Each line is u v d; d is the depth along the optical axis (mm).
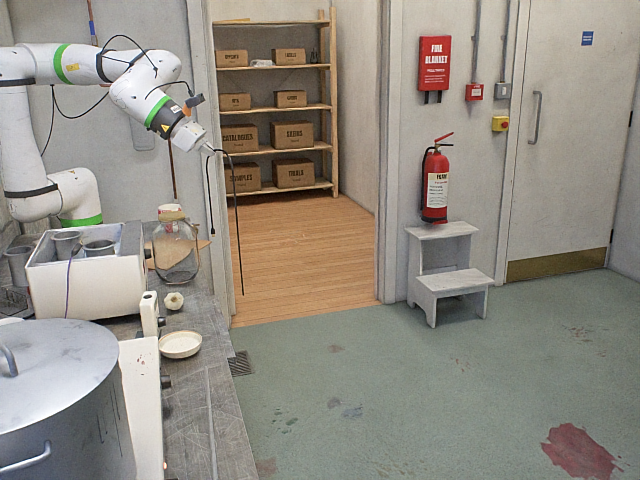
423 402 2465
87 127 2609
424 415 2379
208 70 2686
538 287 3589
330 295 3551
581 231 3702
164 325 1260
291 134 5539
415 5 2882
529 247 3615
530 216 3537
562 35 3190
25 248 1602
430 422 2333
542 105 3301
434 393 2527
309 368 2750
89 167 2668
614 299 3394
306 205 5584
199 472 864
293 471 2082
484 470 2062
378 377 2661
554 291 3525
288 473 2073
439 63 2981
